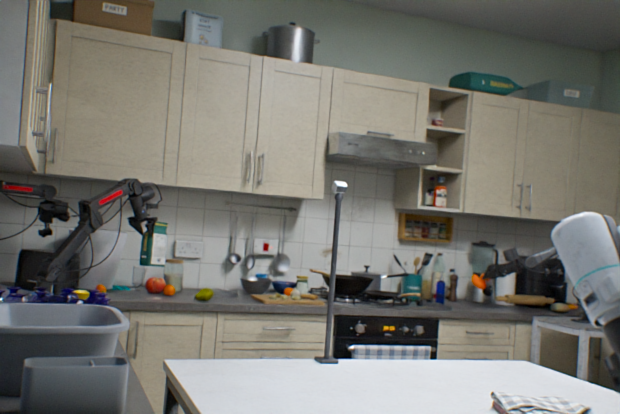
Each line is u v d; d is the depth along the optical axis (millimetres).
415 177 3932
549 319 3599
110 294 3191
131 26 3314
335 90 3669
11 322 1692
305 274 3953
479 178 4010
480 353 3695
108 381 1326
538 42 4535
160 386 3083
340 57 4028
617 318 1148
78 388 1305
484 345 3698
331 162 4006
